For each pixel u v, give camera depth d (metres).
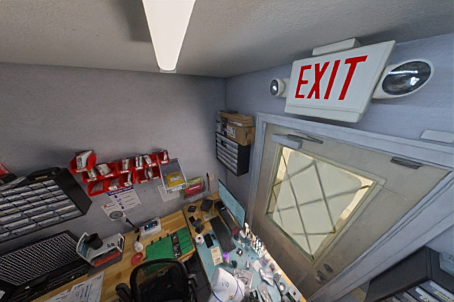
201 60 0.678
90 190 0.926
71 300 0.843
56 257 0.953
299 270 1.125
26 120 0.701
